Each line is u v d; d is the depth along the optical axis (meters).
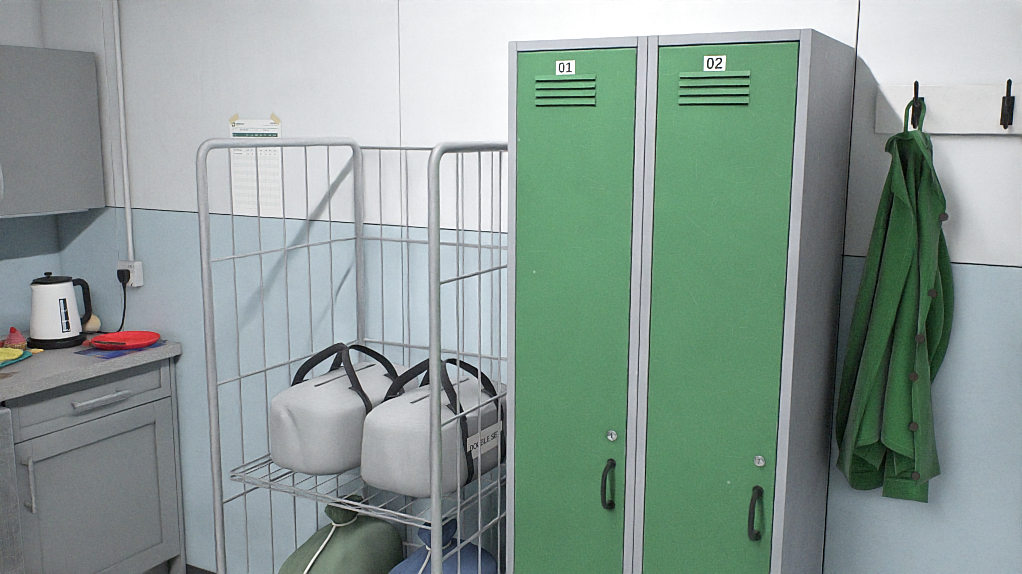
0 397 2.595
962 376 2.009
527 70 1.884
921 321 1.880
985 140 1.923
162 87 3.032
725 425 1.792
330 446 2.212
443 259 2.606
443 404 2.175
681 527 1.868
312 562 2.318
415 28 2.540
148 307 3.217
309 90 2.745
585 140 1.846
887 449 2.053
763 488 1.774
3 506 2.631
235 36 2.851
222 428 3.129
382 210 2.682
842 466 2.020
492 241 2.472
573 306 1.912
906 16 1.960
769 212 1.694
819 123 1.737
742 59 1.677
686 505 1.856
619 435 1.904
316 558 2.342
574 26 2.319
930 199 1.909
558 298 1.925
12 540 2.664
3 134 2.871
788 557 1.835
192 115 2.986
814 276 1.822
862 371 1.946
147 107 3.078
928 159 1.879
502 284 2.526
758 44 1.660
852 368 1.990
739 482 1.796
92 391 2.911
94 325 3.238
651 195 1.797
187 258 3.091
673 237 1.788
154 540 3.178
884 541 2.139
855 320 1.952
